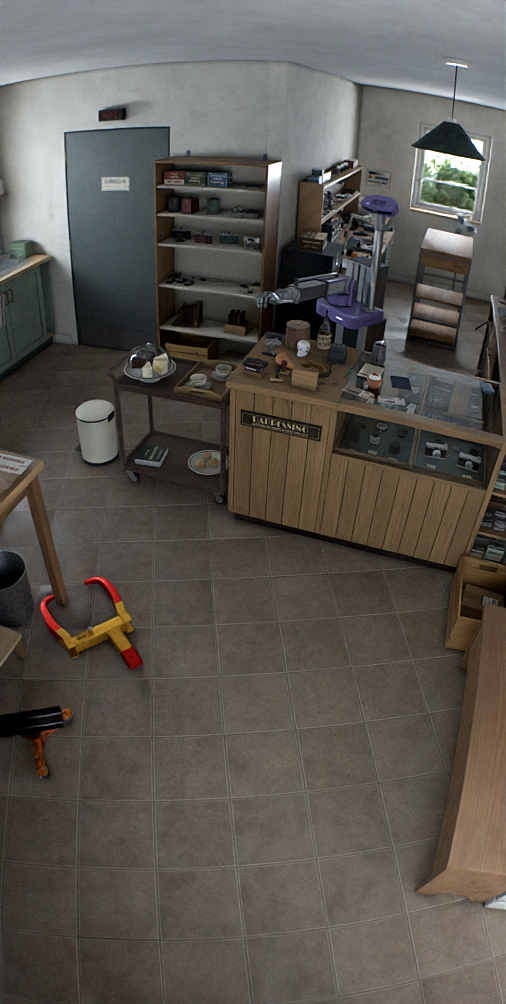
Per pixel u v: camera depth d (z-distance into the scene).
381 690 2.569
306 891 1.833
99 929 1.658
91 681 2.546
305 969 1.573
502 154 5.575
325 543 3.315
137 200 4.180
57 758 2.225
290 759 2.293
